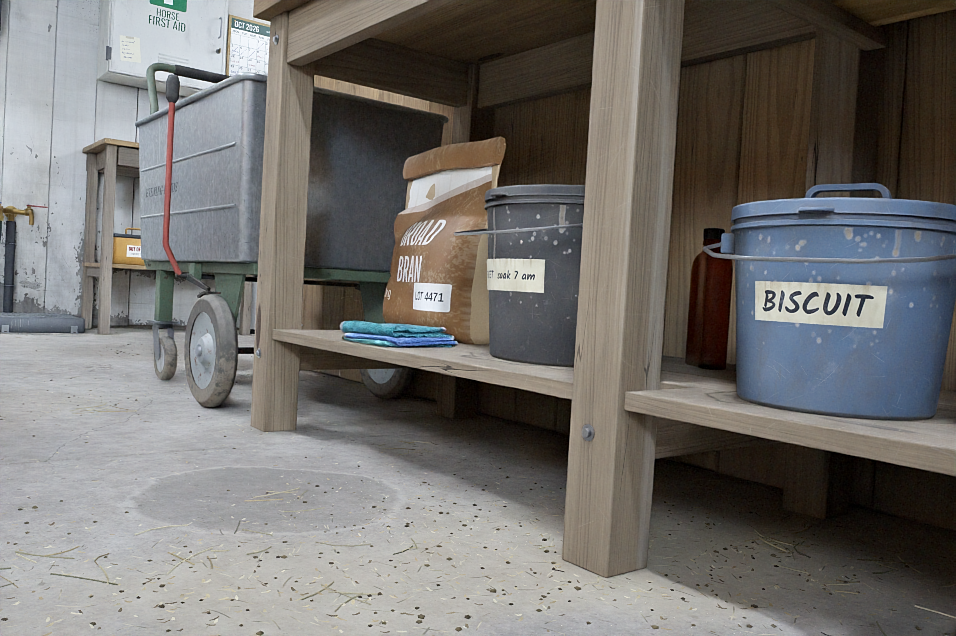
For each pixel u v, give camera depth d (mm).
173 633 666
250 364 2774
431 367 1131
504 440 1629
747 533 1059
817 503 1153
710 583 861
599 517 866
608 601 794
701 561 933
